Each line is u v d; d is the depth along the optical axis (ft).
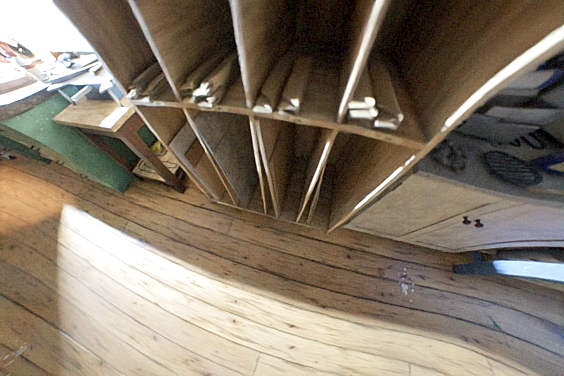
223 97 1.435
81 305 3.060
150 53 1.589
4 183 5.078
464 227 2.120
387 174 1.601
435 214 2.090
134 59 1.446
